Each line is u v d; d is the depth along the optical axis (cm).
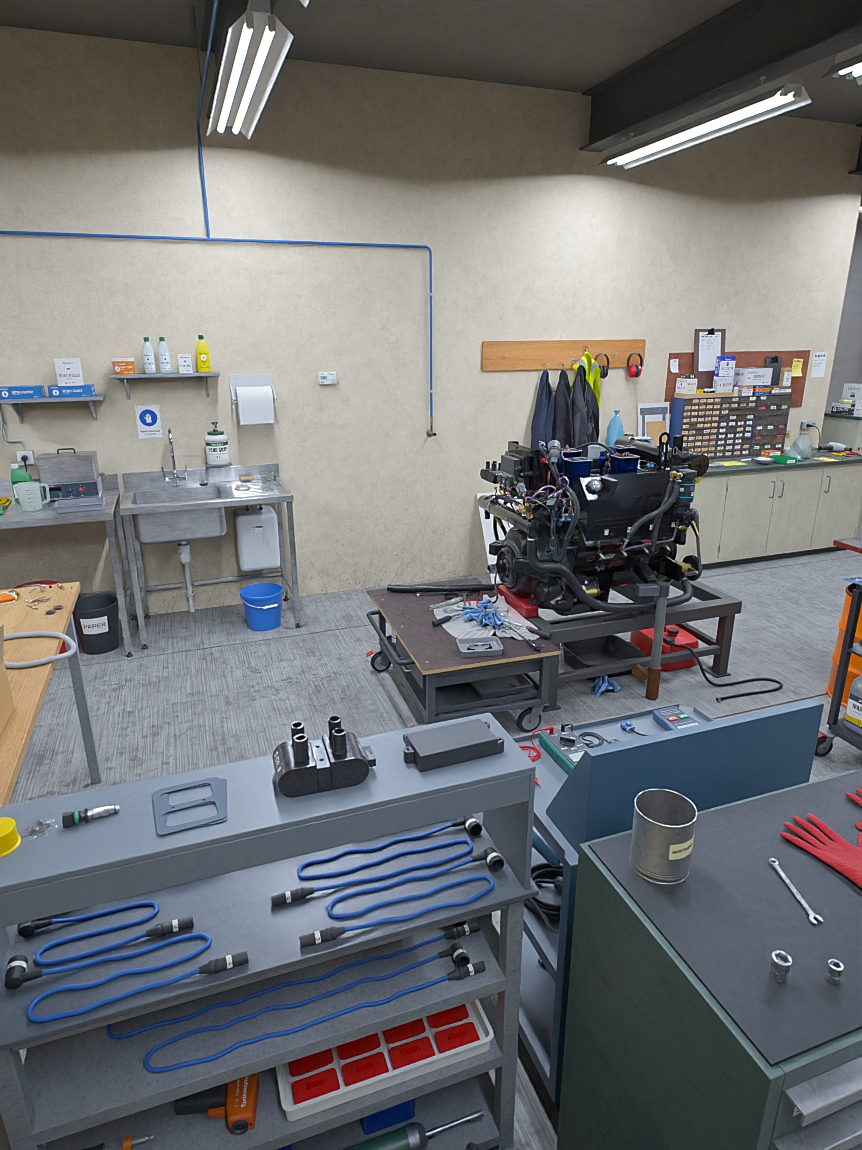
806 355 611.2
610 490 334.0
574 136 488.7
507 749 129.7
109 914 128.0
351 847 144.2
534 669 334.2
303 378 476.2
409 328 490.1
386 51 408.8
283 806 114.5
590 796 141.7
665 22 372.9
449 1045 146.7
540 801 165.8
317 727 348.3
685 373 575.4
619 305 538.5
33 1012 109.5
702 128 396.7
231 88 321.3
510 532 368.9
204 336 448.1
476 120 464.1
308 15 361.8
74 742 336.9
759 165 542.8
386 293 477.8
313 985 138.8
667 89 414.4
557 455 338.5
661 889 118.2
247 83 327.3
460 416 522.1
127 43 390.8
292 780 115.4
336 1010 133.7
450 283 490.3
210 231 431.7
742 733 151.3
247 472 481.0
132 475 457.0
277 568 509.8
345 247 460.4
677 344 565.8
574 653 420.8
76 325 422.8
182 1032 129.6
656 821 126.8
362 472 509.7
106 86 393.4
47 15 359.8
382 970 142.0
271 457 484.8
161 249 425.8
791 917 112.4
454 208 476.1
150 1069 122.4
